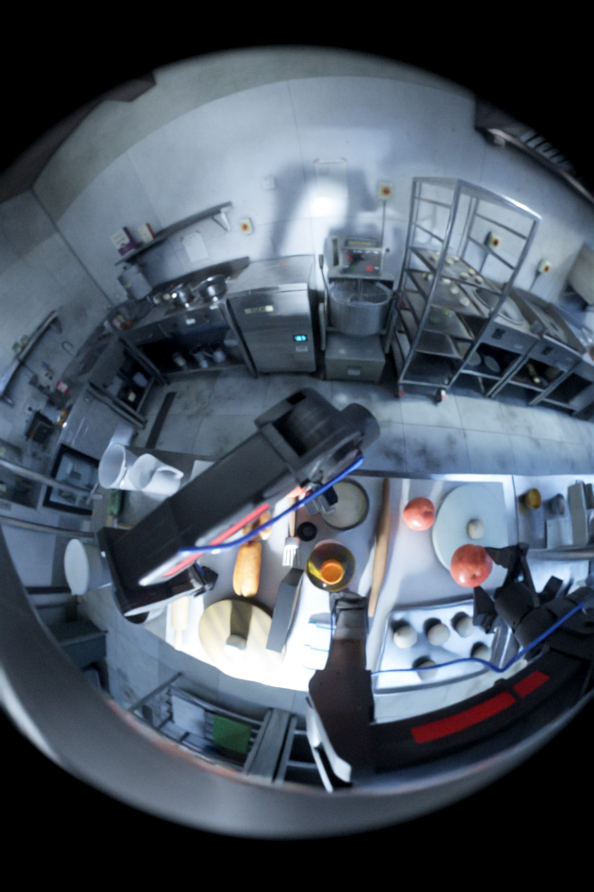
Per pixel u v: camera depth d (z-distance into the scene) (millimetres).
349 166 549
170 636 398
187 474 650
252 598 438
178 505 144
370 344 1486
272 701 756
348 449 156
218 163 545
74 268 962
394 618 359
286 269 1119
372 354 1438
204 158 488
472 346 951
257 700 765
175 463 676
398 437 1448
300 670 331
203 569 456
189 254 1249
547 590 97
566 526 296
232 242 1182
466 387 1515
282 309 1173
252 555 445
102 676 754
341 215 910
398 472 543
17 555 690
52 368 1126
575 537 209
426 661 275
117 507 612
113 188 470
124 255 1018
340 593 356
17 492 636
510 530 388
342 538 473
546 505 367
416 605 362
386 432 1480
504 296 559
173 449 1736
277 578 454
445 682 220
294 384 1801
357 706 68
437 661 269
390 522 443
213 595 451
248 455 155
